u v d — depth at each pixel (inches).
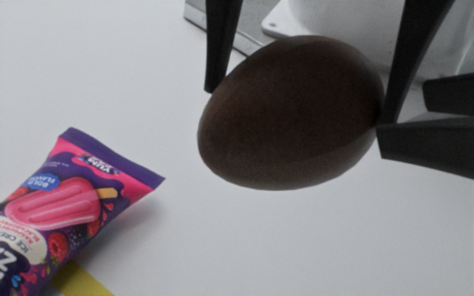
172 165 25.55
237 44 30.25
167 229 23.62
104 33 30.16
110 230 23.33
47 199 21.84
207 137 17.67
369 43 29.21
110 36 30.07
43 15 30.54
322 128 17.35
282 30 30.05
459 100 17.48
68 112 26.76
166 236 23.42
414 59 17.44
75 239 21.65
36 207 21.58
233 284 22.45
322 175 17.87
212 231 23.77
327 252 23.70
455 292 23.16
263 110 17.31
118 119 26.81
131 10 31.45
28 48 28.98
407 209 25.37
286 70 17.48
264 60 17.74
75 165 22.91
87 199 22.25
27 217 21.29
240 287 22.41
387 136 16.43
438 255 24.12
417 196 25.85
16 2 30.95
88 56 29.05
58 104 26.99
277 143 17.32
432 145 15.97
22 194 21.74
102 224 22.47
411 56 17.44
